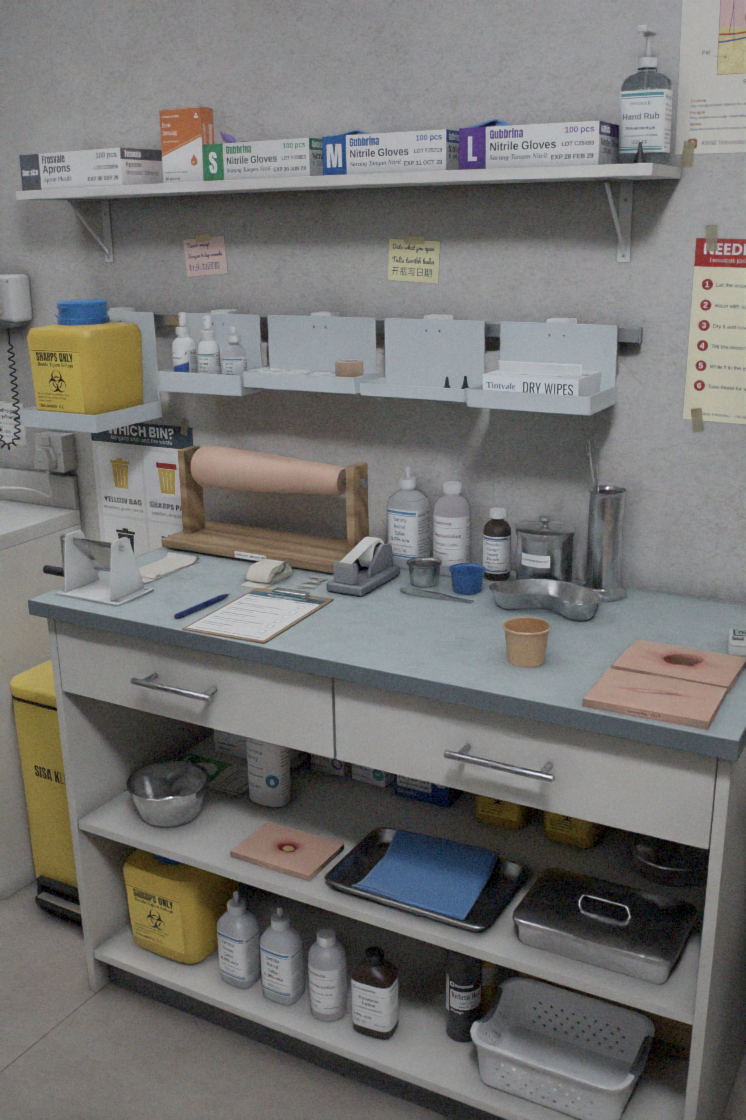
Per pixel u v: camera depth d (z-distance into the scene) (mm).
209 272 2279
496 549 2032
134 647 1939
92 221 2395
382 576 2036
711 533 1910
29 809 2493
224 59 2131
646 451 1929
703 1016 1573
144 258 2352
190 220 2269
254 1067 2053
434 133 1807
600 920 1715
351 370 2035
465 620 1856
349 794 2233
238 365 2170
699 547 1927
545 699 1545
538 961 1714
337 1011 2021
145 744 2303
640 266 1849
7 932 2462
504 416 2043
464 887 1893
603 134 1695
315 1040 1987
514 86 1871
